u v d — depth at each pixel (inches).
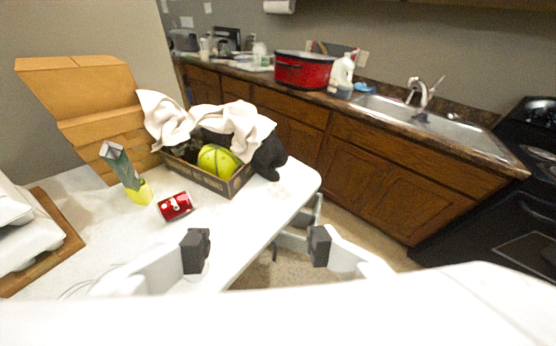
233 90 58.52
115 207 18.46
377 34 44.52
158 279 2.43
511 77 33.23
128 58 23.82
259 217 20.04
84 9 18.44
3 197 11.18
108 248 15.01
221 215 19.60
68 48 18.86
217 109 23.81
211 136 22.11
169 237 16.71
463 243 32.11
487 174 26.53
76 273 13.11
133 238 16.09
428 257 39.37
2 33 15.06
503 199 25.78
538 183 22.12
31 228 12.12
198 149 23.93
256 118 21.69
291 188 24.41
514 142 33.42
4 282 11.18
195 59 64.08
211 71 61.36
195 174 21.38
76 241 14.15
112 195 19.65
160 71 28.01
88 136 16.37
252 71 53.48
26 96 17.94
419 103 45.53
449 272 2.06
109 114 17.55
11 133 18.18
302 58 35.77
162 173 23.65
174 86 31.04
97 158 17.99
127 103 19.40
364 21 44.84
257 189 23.52
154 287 2.38
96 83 16.41
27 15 15.70
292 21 56.98
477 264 2.21
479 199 29.40
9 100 17.11
